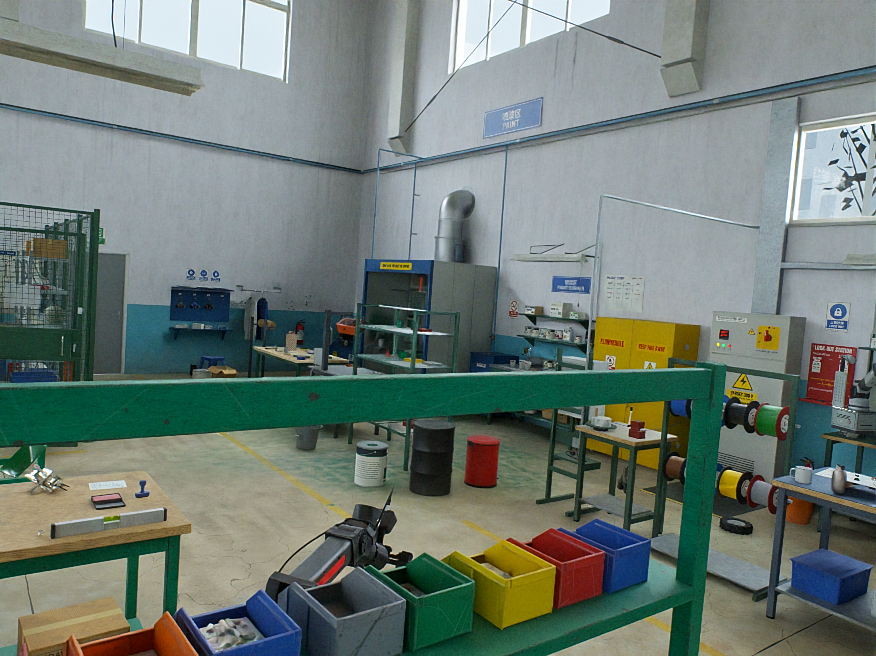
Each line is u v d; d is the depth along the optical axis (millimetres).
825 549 4199
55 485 2861
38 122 10271
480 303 10071
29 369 8275
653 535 5094
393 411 757
